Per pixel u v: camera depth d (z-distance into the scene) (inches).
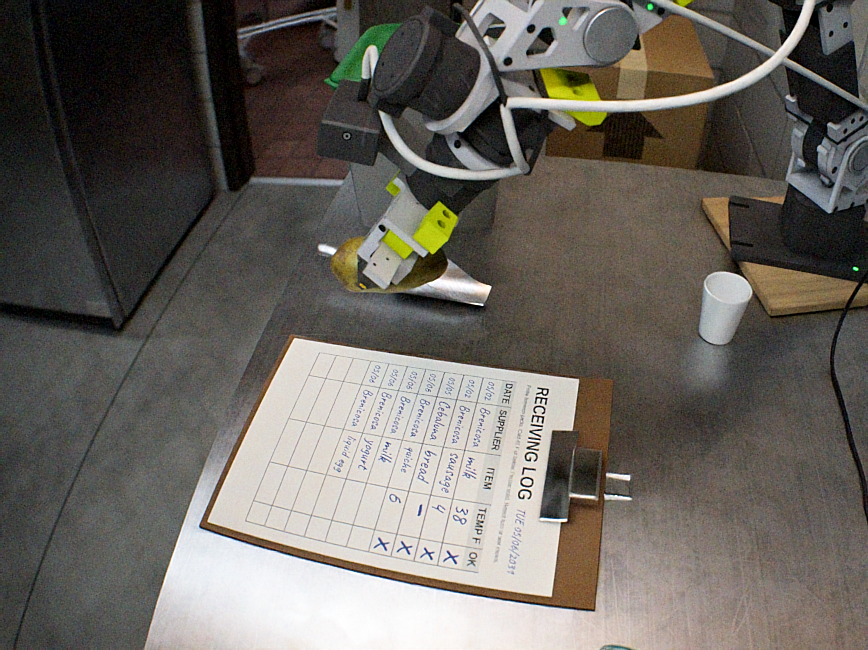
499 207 32.32
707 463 22.18
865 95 39.99
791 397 24.86
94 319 65.17
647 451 22.33
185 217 81.89
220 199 91.54
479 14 17.70
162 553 48.80
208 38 76.72
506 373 24.07
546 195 33.54
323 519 18.51
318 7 168.17
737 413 24.01
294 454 20.11
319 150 17.81
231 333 71.21
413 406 22.38
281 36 148.54
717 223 32.47
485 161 19.13
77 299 63.13
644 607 17.95
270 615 15.89
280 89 123.03
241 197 92.37
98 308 63.93
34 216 54.97
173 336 69.33
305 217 89.87
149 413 60.35
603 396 23.83
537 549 18.88
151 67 66.10
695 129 48.62
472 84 16.76
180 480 55.22
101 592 43.67
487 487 20.33
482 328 25.92
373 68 17.44
